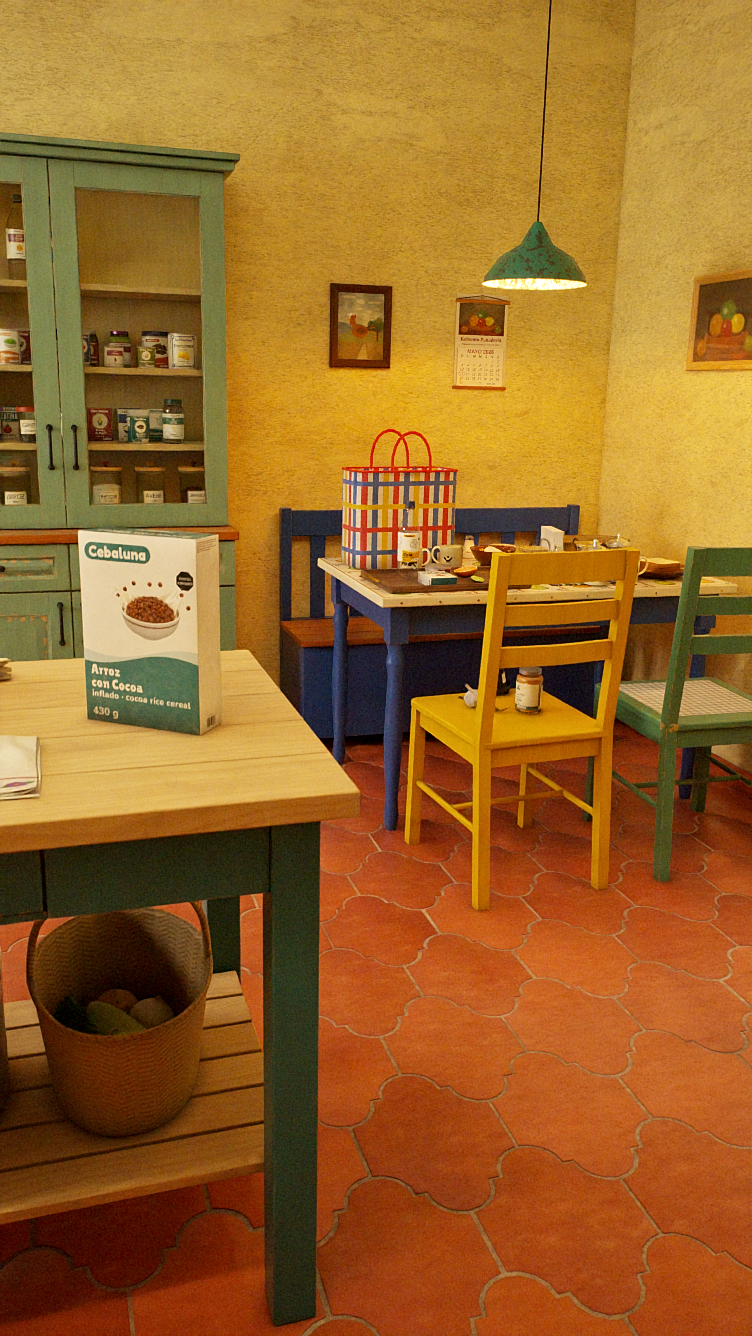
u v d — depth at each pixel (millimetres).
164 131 3601
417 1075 2083
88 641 1510
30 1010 1873
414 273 3981
